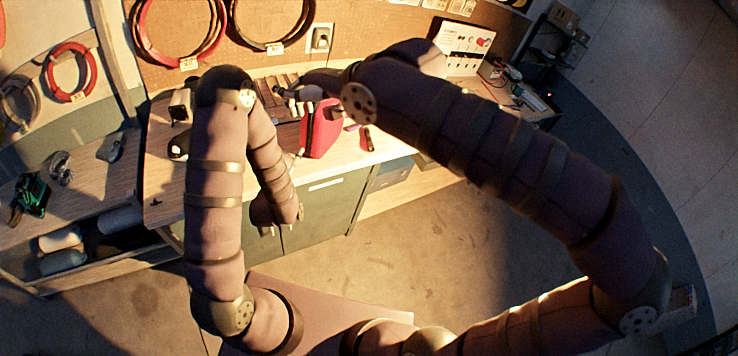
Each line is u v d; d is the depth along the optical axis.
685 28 0.896
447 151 0.205
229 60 1.049
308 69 1.320
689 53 0.981
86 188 0.726
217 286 0.319
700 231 1.209
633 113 1.983
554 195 0.161
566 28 1.680
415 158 2.094
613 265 0.136
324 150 0.951
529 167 0.169
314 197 1.079
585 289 0.201
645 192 2.011
